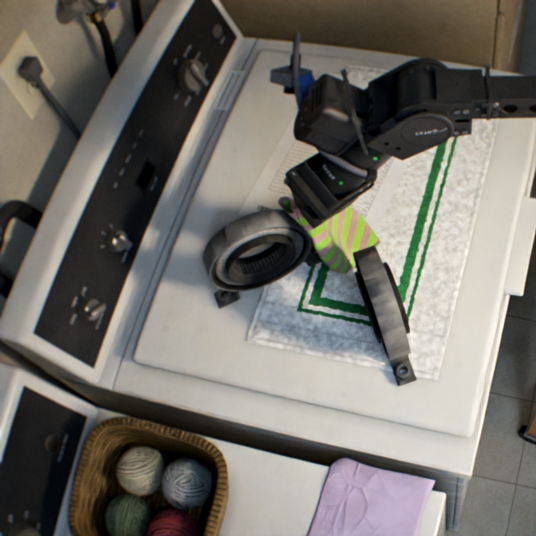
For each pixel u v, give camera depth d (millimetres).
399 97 681
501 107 694
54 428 884
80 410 933
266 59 1136
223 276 922
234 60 1168
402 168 1059
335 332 977
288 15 1211
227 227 864
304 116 714
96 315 938
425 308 989
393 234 1024
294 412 973
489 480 1864
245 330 981
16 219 913
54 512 892
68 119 937
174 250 1020
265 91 1113
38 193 952
